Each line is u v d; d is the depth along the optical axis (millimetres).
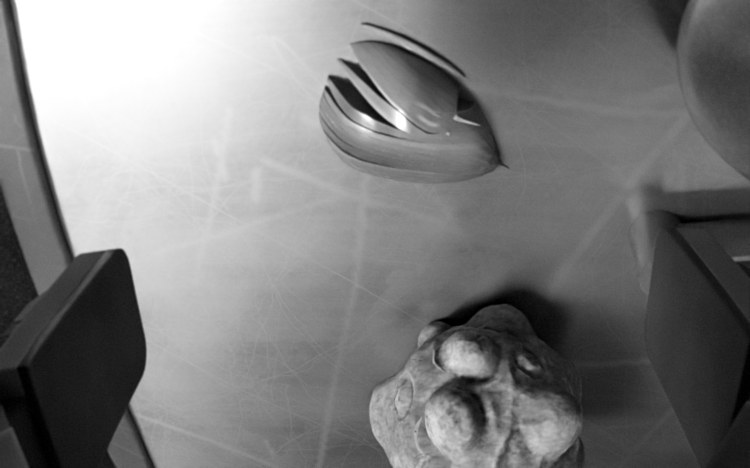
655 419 297
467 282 245
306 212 223
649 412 294
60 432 85
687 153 202
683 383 103
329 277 244
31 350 79
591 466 322
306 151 205
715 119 144
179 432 308
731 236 209
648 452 314
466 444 219
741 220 214
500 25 173
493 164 204
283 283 245
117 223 223
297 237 230
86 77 178
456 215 224
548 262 237
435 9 170
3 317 1422
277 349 270
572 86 187
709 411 93
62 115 187
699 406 97
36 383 79
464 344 223
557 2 167
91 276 95
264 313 256
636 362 272
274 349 270
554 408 220
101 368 98
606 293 247
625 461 319
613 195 216
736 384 84
